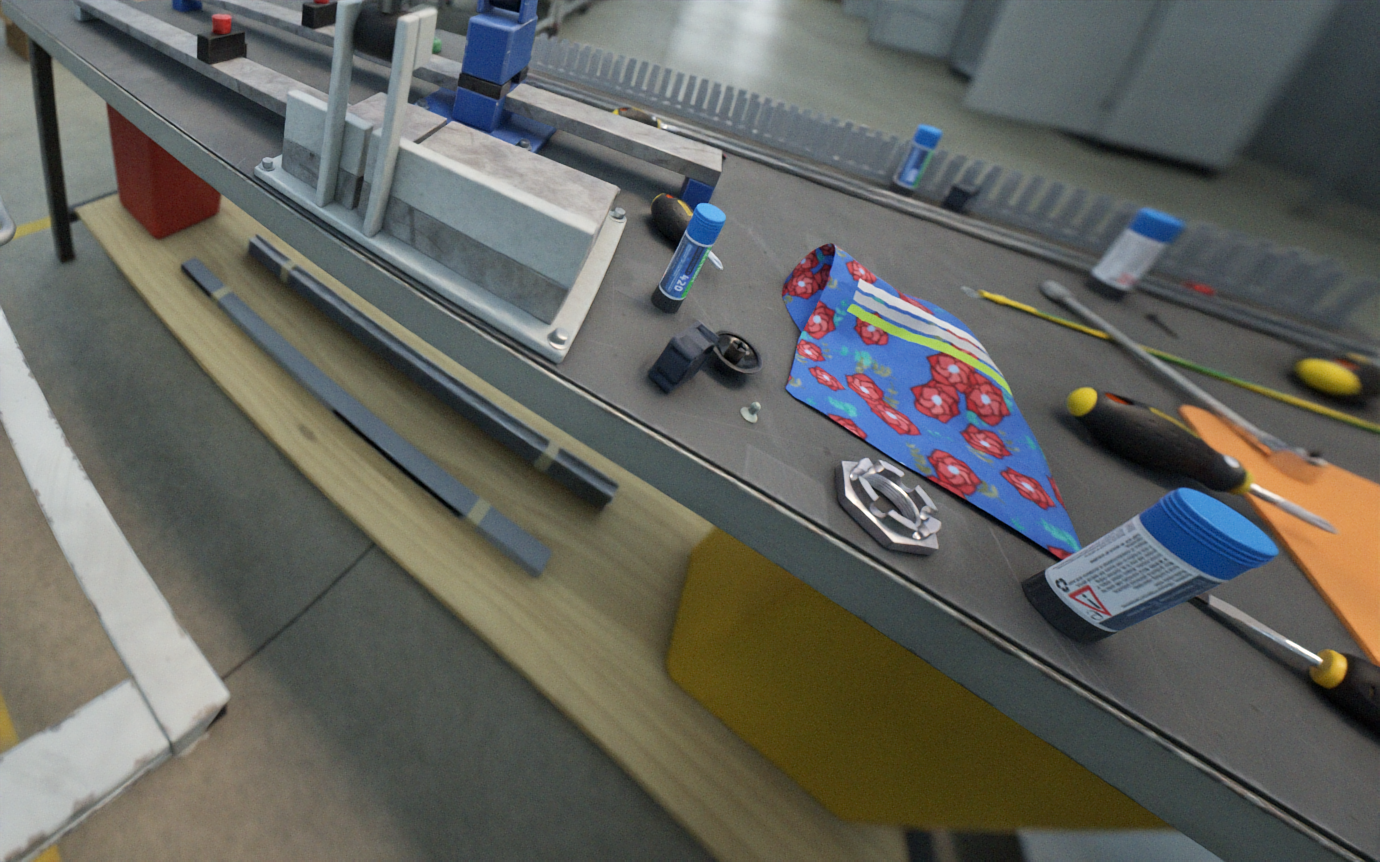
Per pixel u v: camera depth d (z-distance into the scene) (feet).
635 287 0.957
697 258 0.794
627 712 0.719
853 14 11.401
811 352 0.574
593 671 0.890
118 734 0.386
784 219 0.992
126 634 0.548
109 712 0.418
